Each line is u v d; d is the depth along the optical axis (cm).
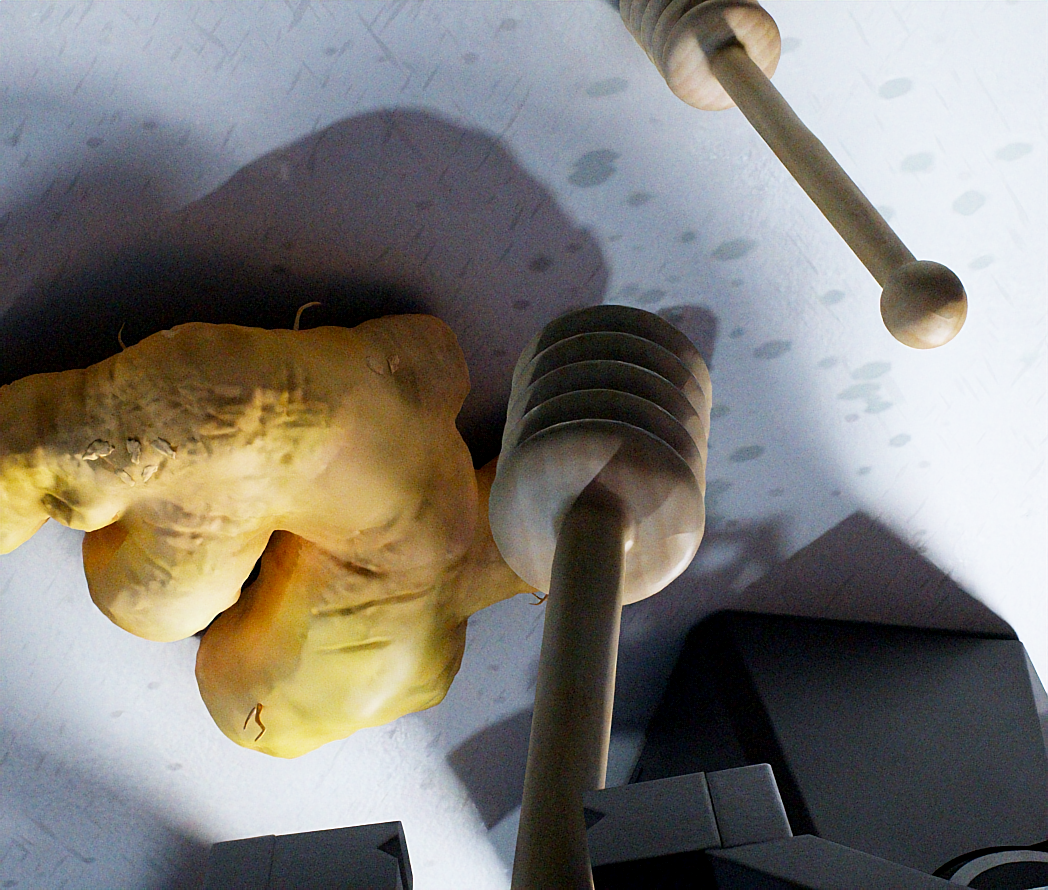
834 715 51.8
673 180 46.8
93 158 43.2
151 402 42.5
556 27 44.3
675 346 26.2
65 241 43.9
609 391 24.8
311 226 45.2
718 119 46.4
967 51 47.1
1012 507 53.9
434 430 45.4
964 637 55.3
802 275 48.9
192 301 45.3
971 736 52.9
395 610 45.8
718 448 50.7
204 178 44.0
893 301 36.0
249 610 47.2
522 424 25.0
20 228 43.5
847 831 49.4
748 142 46.8
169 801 51.8
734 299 48.7
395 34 43.5
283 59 43.2
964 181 48.7
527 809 21.0
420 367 45.0
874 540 53.3
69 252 44.1
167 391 42.4
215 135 43.6
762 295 48.9
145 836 52.1
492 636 51.8
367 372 44.2
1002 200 49.2
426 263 46.3
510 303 47.3
